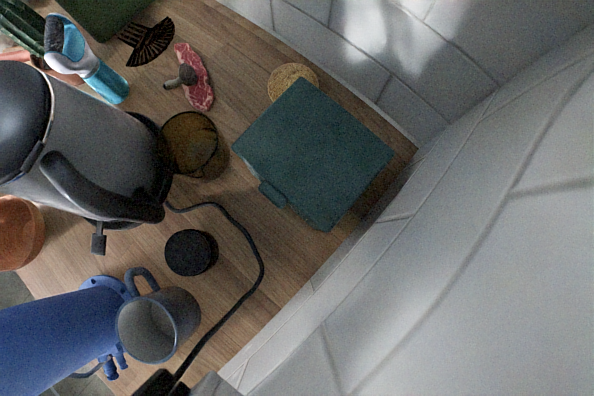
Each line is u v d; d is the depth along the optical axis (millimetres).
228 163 401
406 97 332
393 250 177
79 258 390
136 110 419
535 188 79
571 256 52
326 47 368
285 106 288
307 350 163
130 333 304
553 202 67
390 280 144
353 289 186
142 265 385
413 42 247
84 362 265
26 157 184
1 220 373
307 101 288
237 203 392
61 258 391
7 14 290
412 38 244
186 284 379
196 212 393
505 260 71
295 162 279
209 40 432
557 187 70
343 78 406
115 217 230
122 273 384
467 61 214
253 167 281
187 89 409
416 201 213
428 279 108
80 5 355
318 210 272
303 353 164
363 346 111
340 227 383
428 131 352
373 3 241
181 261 333
